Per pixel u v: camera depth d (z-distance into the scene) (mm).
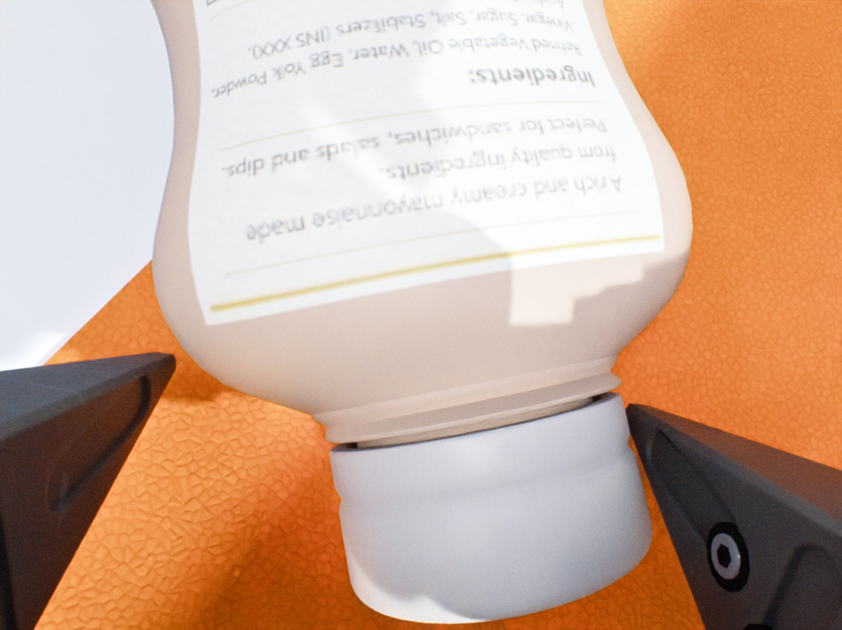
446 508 73
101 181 126
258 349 77
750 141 153
